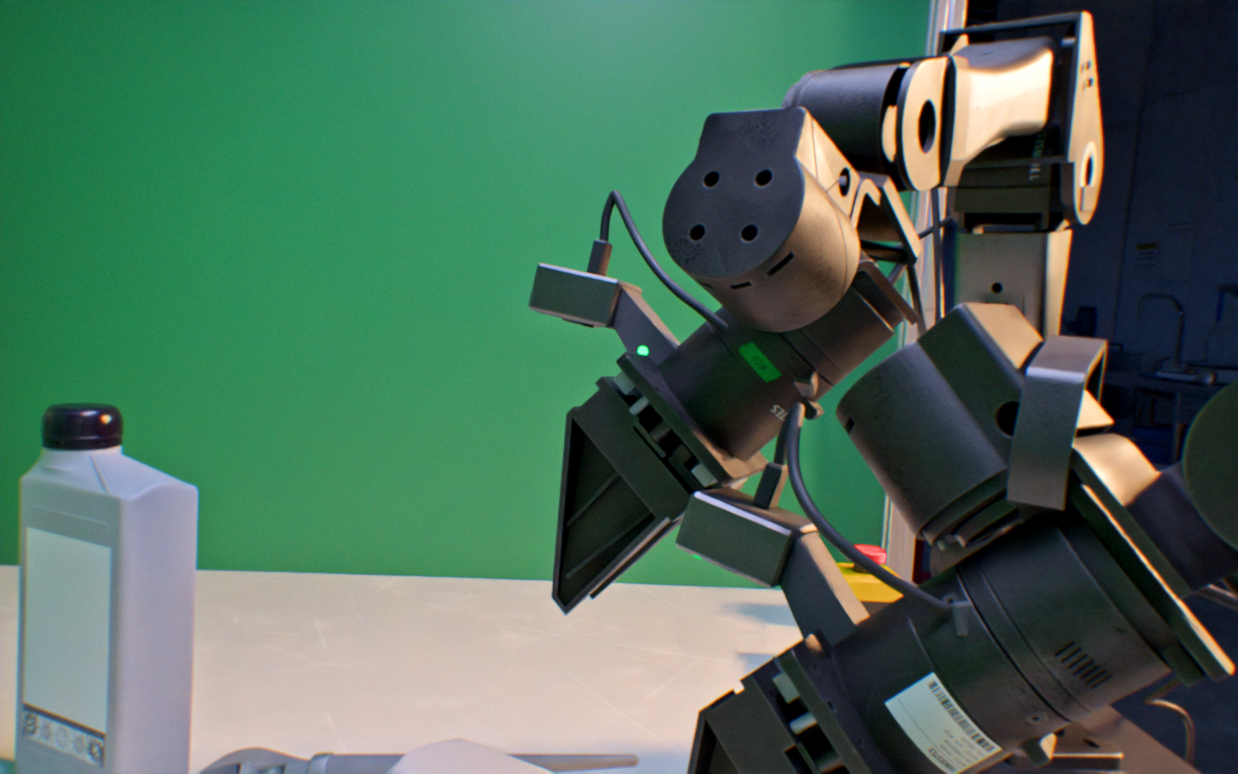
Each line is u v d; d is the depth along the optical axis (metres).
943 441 0.366
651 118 1.170
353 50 1.145
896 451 0.378
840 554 1.235
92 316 1.161
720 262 0.402
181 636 0.670
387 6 1.143
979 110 0.534
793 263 0.401
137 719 0.651
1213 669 0.330
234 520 1.192
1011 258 0.689
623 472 0.472
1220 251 6.174
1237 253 6.024
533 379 1.194
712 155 0.420
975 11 6.118
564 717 0.836
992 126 0.554
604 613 1.108
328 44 1.143
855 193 0.444
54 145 1.140
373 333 1.178
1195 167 6.468
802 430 1.217
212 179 1.152
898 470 0.379
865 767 0.346
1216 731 3.251
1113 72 7.052
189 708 0.681
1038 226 0.693
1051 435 0.344
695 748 0.373
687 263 0.410
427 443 1.195
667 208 0.424
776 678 0.363
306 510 1.196
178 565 0.662
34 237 1.149
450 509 1.204
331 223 1.163
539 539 1.214
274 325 1.172
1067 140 0.635
